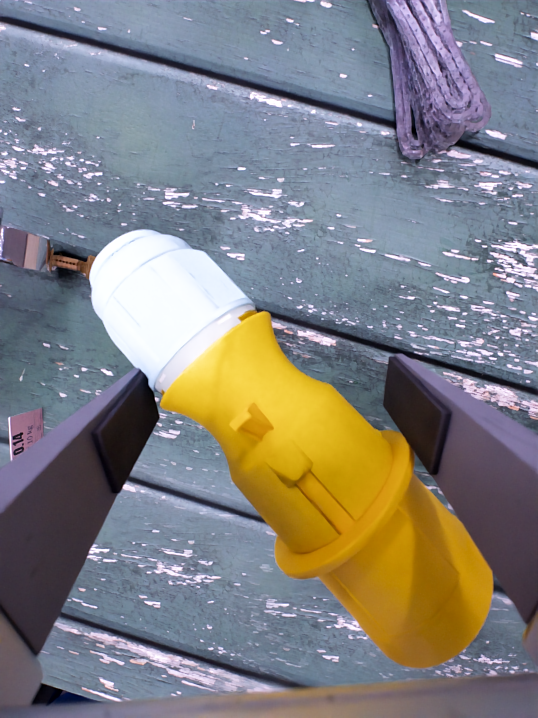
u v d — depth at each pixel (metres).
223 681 0.362
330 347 0.330
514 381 0.325
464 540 0.082
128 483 0.349
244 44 0.312
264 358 0.086
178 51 0.314
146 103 0.319
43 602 0.050
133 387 0.084
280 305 0.329
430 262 0.320
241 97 0.315
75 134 0.324
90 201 0.328
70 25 0.317
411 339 0.326
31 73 0.321
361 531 0.069
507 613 0.343
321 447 0.077
